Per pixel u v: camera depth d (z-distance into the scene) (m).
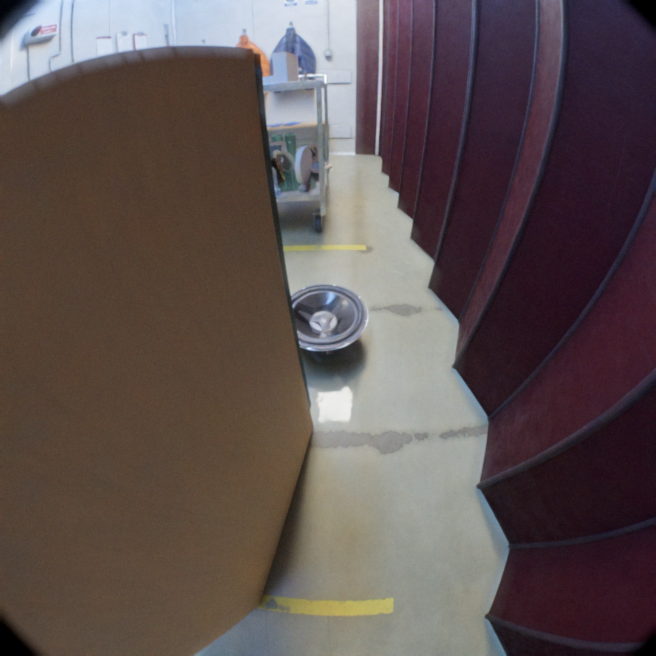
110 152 0.088
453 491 0.666
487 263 0.794
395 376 0.935
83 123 0.063
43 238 0.067
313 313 0.990
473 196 0.774
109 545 0.102
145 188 0.122
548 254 0.453
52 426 0.080
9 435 0.052
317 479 0.713
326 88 1.432
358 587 0.501
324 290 1.016
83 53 0.552
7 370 0.055
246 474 0.347
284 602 0.467
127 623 0.081
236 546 0.322
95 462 0.108
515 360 0.635
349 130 2.637
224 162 0.189
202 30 1.458
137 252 0.131
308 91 2.268
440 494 0.665
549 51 0.220
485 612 0.391
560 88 0.234
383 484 0.698
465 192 0.801
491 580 0.461
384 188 2.074
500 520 0.559
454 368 0.929
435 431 0.797
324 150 2.855
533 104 0.391
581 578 0.202
